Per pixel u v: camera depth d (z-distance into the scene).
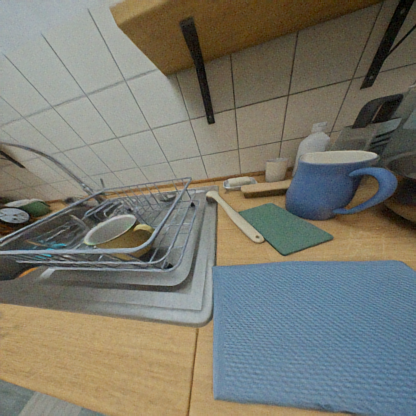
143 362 0.124
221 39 0.245
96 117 0.423
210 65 0.316
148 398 0.105
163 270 0.190
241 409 0.094
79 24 0.286
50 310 0.187
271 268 0.173
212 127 0.417
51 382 0.123
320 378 0.096
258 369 0.105
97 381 0.118
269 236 0.223
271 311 0.135
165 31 0.202
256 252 0.207
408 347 0.100
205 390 0.104
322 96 0.341
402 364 0.094
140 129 0.439
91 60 0.326
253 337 0.121
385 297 0.128
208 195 0.370
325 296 0.138
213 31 0.222
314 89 0.332
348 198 0.196
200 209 0.373
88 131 0.459
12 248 0.425
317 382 0.095
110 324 0.157
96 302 0.182
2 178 0.675
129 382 0.114
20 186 0.711
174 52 0.253
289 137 0.420
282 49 0.289
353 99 0.340
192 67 0.321
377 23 0.255
